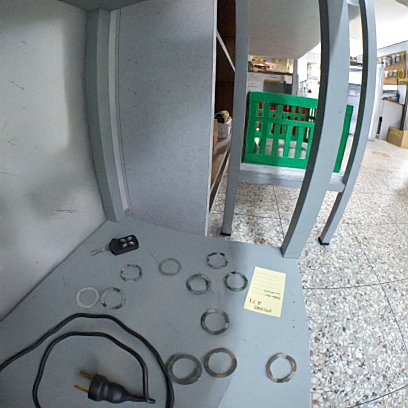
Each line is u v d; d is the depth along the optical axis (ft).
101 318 0.580
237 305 0.710
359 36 10.848
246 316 0.646
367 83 0.965
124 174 1.595
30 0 0.460
